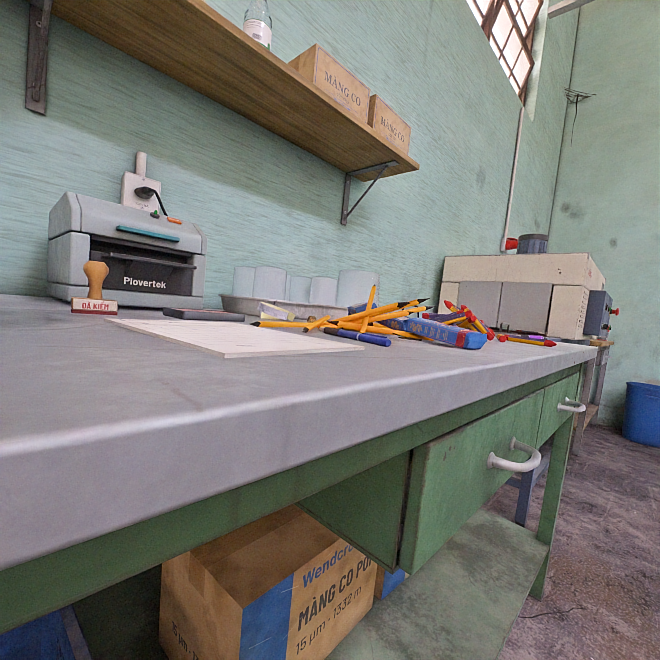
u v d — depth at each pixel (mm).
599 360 2705
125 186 702
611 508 1627
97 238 490
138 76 722
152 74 740
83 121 665
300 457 140
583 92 3233
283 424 130
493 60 1982
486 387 299
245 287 983
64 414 91
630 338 2999
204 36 631
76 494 83
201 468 108
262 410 122
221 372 161
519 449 485
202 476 108
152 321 348
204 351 213
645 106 2926
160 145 772
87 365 148
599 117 3150
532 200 2896
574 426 2329
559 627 942
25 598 102
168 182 795
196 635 526
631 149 2993
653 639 926
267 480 166
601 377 3058
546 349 605
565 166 3338
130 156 732
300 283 1133
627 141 3011
